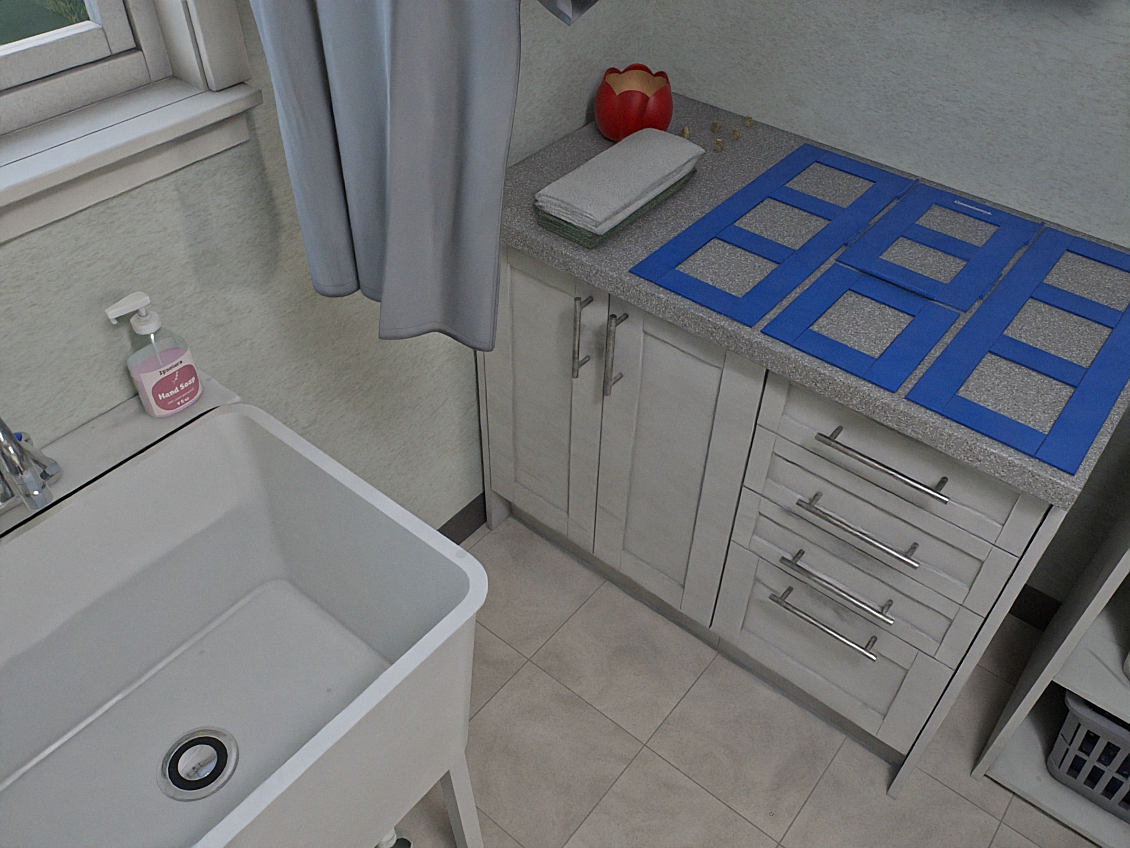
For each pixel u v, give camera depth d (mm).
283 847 967
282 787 877
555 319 1654
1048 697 1878
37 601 1147
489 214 902
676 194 1611
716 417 1511
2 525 1102
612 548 1924
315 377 1553
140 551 1241
